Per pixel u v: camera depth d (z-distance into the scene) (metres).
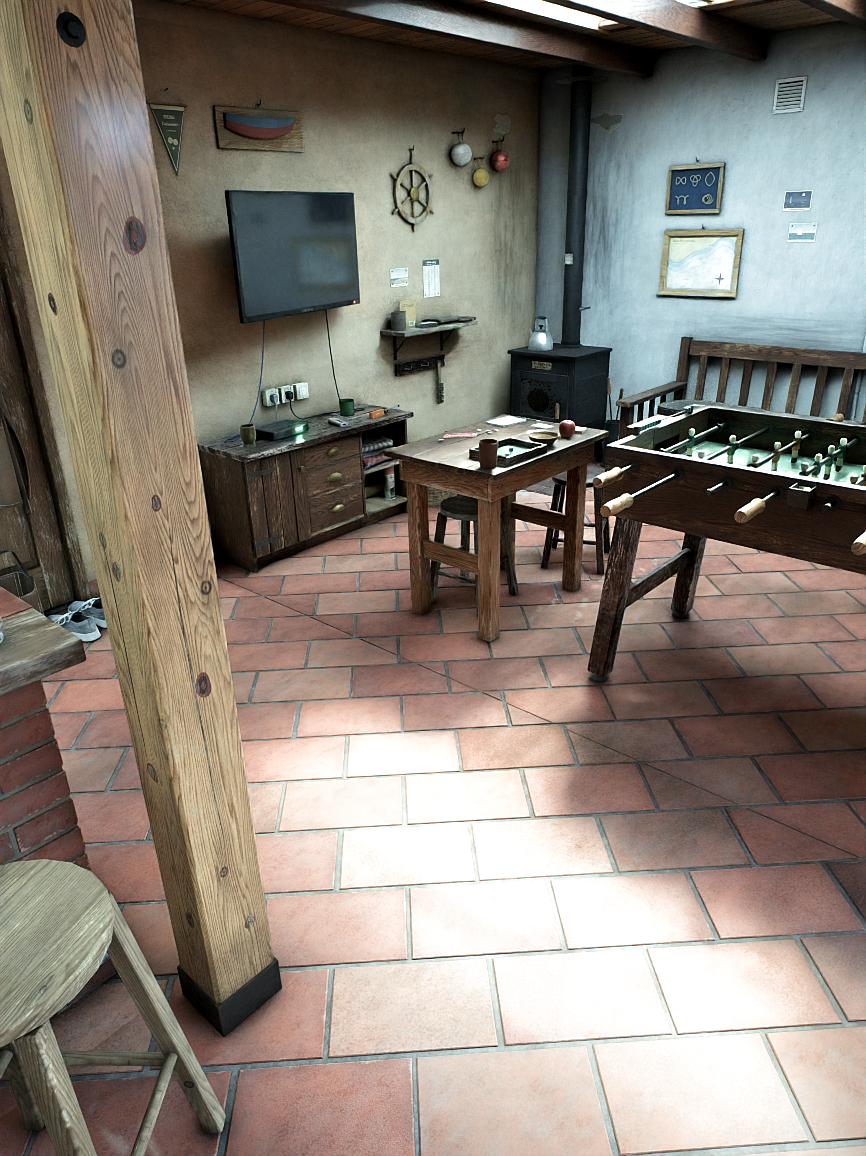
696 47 4.469
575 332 5.246
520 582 3.767
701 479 2.403
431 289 4.874
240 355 3.994
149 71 3.323
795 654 3.089
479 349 5.358
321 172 4.075
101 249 1.099
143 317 1.168
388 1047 1.665
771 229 4.510
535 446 3.126
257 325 4.023
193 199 3.605
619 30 4.016
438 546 3.292
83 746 2.665
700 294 4.870
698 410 2.999
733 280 4.719
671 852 2.151
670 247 4.914
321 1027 1.711
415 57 4.335
